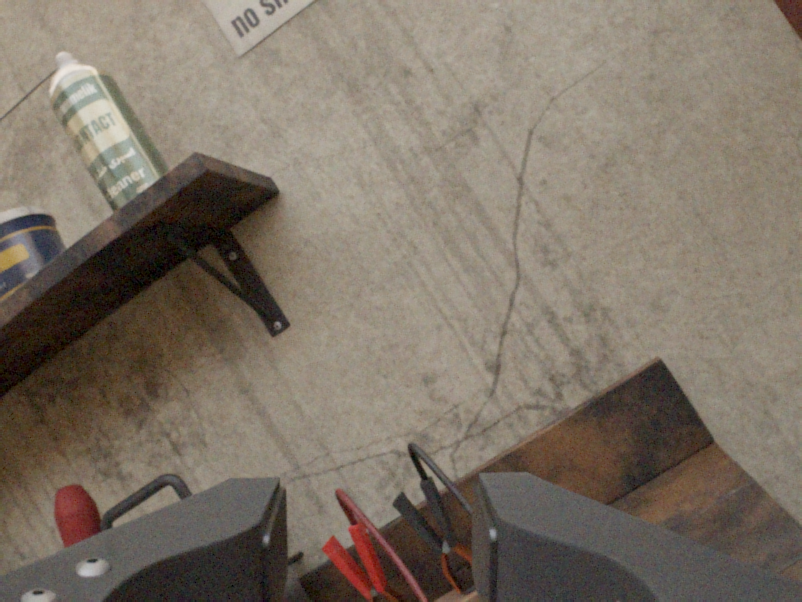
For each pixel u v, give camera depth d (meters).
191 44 0.749
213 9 0.742
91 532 0.670
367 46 0.721
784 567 0.398
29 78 0.780
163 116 0.757
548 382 0.706
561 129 0.695
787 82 0.661
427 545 0.692
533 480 0.116
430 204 0.717
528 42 0.696
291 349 0.745
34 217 0.668
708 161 0.675
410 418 0.728
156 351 0.768
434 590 0.692
